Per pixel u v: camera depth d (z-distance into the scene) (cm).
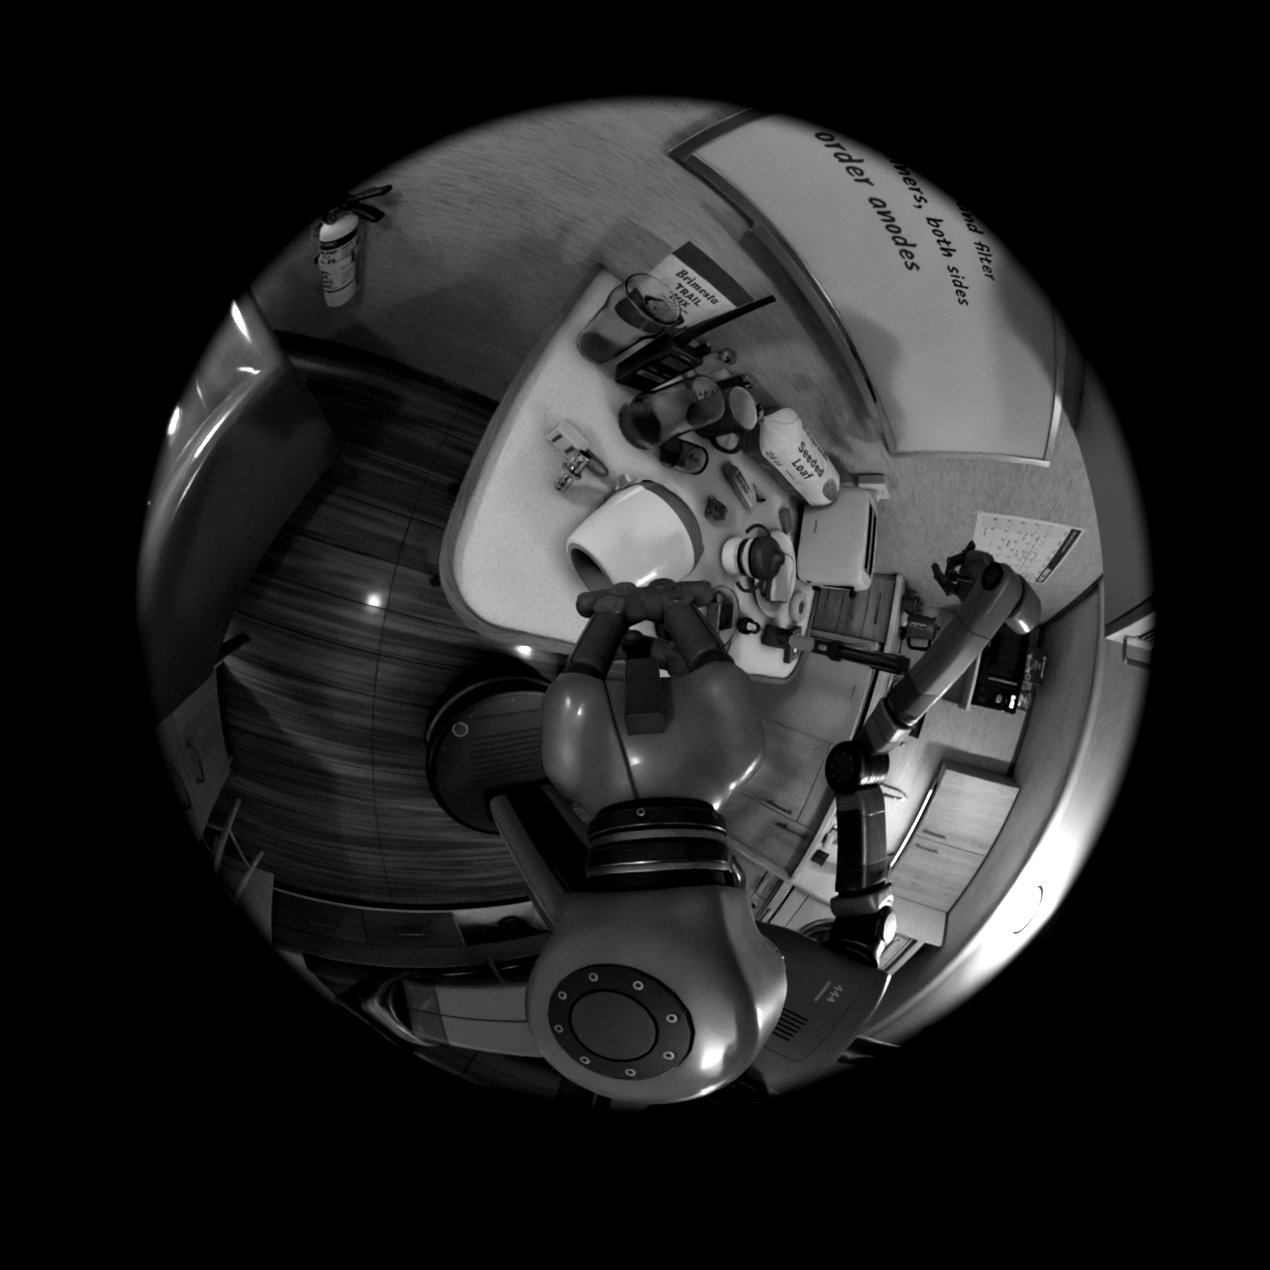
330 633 69.2
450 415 83.5
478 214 19.5
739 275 31.5
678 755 11.7
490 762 83.7
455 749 76.8
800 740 153.7
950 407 35.1
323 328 35.7
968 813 84.2
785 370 50.3
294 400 19.4
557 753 13.6
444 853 95.6
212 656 23.9
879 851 36.3
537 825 74.6
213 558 17.1
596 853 9.6
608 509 35.4
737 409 50.3
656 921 6.4
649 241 28.0
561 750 13.6
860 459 68.1
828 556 71.5
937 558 97.3
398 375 67.8
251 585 47.3
